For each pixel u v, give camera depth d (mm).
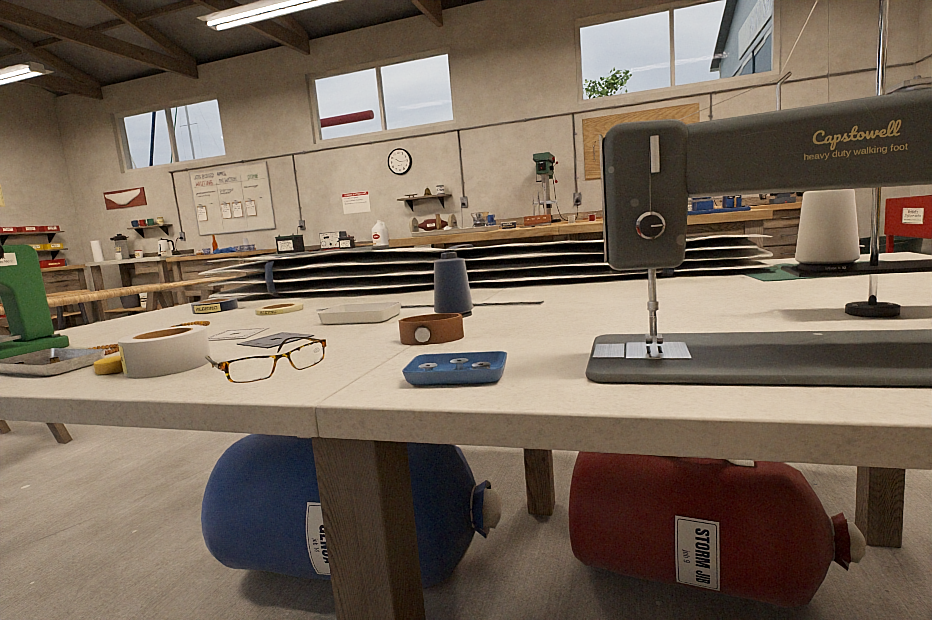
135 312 7350
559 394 486
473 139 5527
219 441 2518
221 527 1332
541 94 5240
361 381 584
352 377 604
